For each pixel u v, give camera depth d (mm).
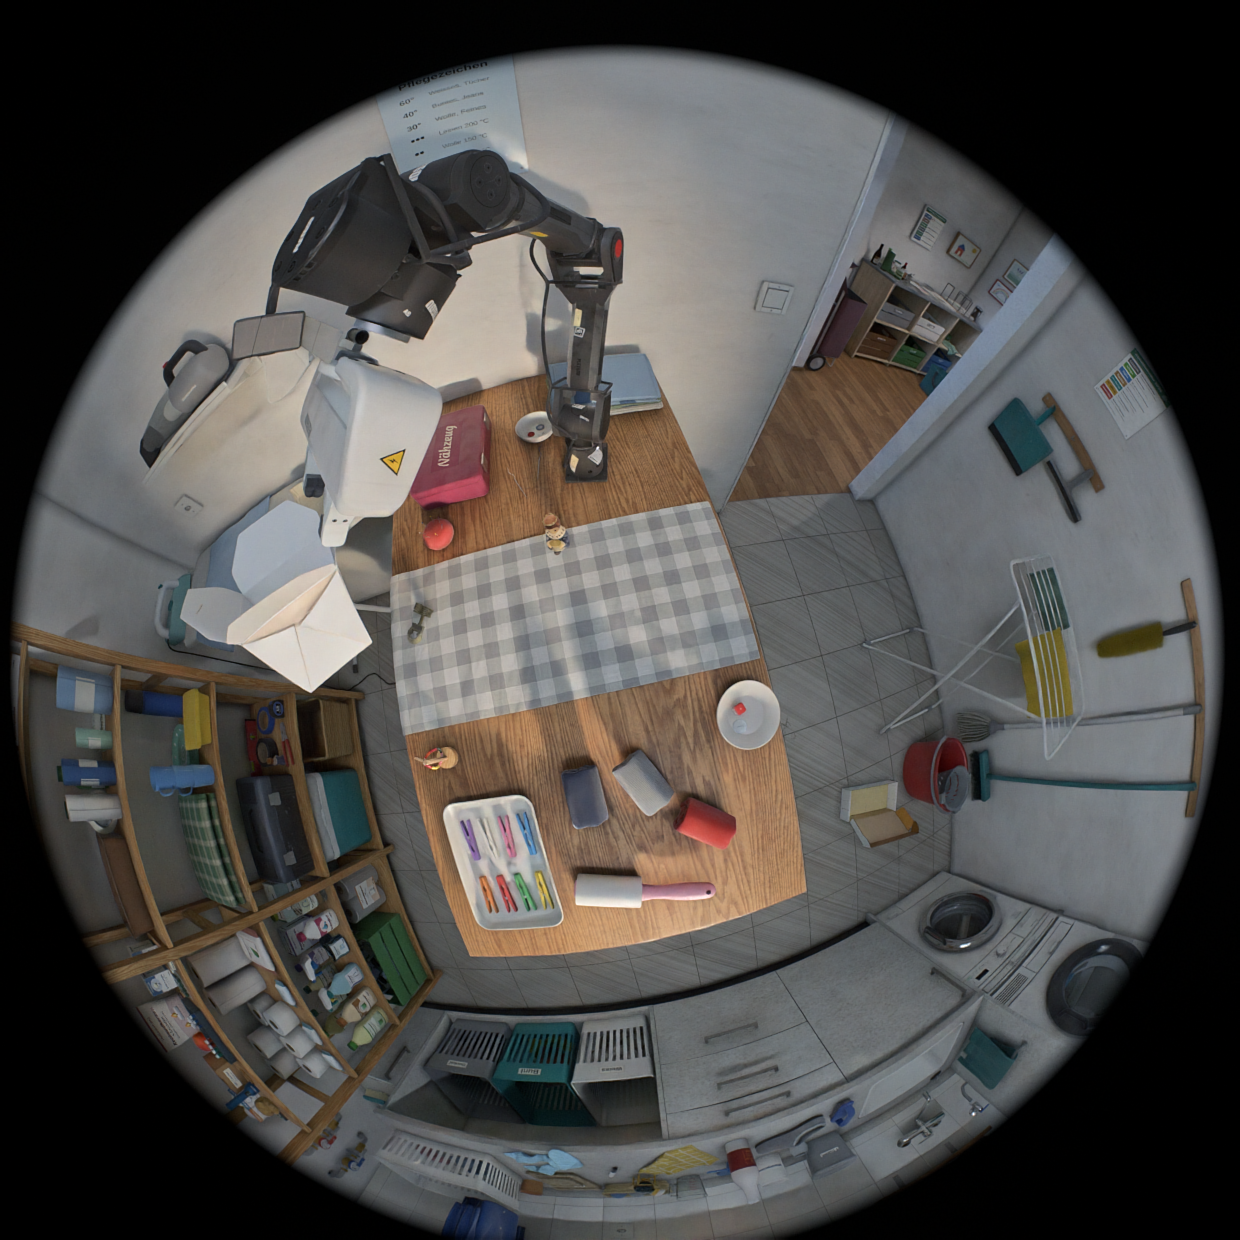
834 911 1238
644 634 557
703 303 523
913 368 1861
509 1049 840
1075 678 553
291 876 715
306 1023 391
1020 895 655
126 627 355
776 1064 566
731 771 520
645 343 634
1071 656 570
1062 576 569
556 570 577
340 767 1282
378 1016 685
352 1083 315
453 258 93
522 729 534
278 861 691
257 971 413
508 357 598
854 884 1260
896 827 1165
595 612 564
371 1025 621
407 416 123
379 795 1358
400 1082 490
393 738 1407
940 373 1565
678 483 607
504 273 385
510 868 491
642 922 477
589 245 209
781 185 191
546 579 575
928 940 808
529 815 507
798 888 480
